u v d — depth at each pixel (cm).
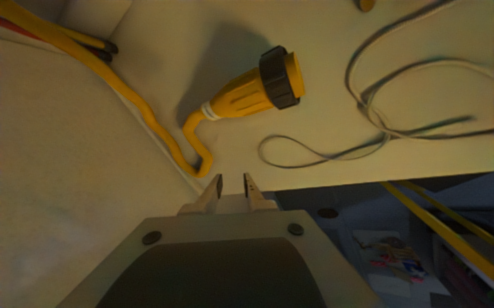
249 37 20.3
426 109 18.2
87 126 28.0
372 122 20.0
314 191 125.3
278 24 18.6
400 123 19.7
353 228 132.2
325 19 17.0
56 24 21.2
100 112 30.6
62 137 24.6
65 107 26.2
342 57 18.2
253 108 20.0
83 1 20.7
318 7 16.7
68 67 28.4
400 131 20.2
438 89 16.9
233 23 20.1
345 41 17.4
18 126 21.2
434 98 17.4
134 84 31.3
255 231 5.3
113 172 29.1
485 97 16.1
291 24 18.2
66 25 23.0
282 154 28.2
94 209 25.1
